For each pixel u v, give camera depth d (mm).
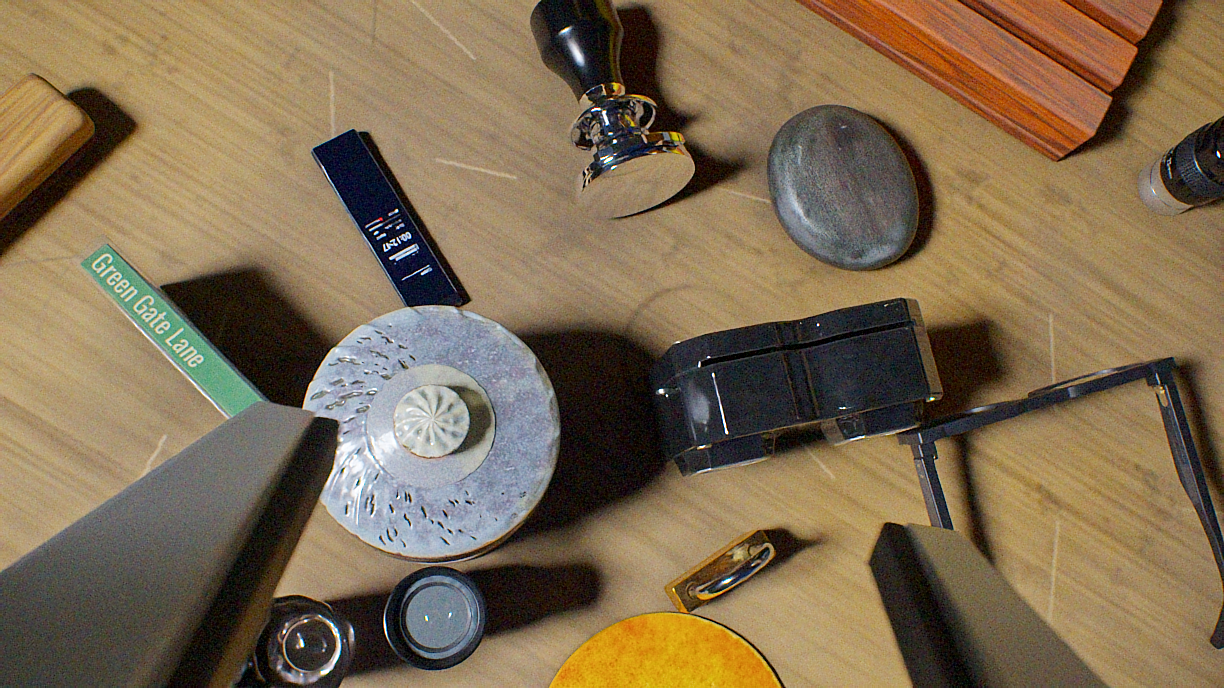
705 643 488
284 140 510
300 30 523
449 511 392
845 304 536
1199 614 530
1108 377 497
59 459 466
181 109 506
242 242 497
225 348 486
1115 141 579
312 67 520
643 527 498
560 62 505
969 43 534
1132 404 548
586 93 499
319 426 74
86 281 483
